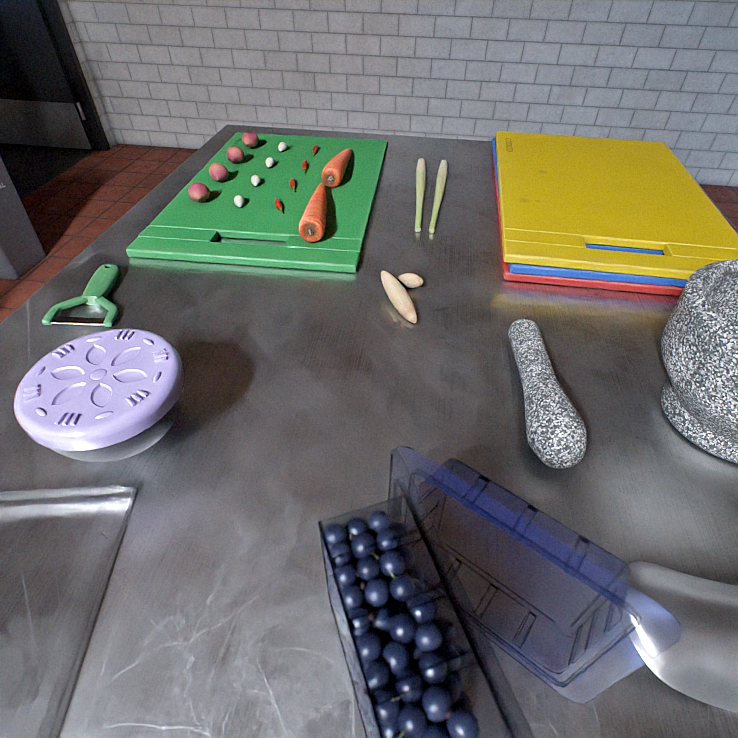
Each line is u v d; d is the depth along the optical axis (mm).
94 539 340
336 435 410
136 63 2947
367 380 459
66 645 291
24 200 2671
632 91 2678
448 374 466
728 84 2592
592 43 2553
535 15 2506
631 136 2835
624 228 612
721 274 390
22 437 404
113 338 394
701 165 2889
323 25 2671
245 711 269
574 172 743
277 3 2630
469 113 2874
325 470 384
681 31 2466
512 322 527
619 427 421
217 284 572
